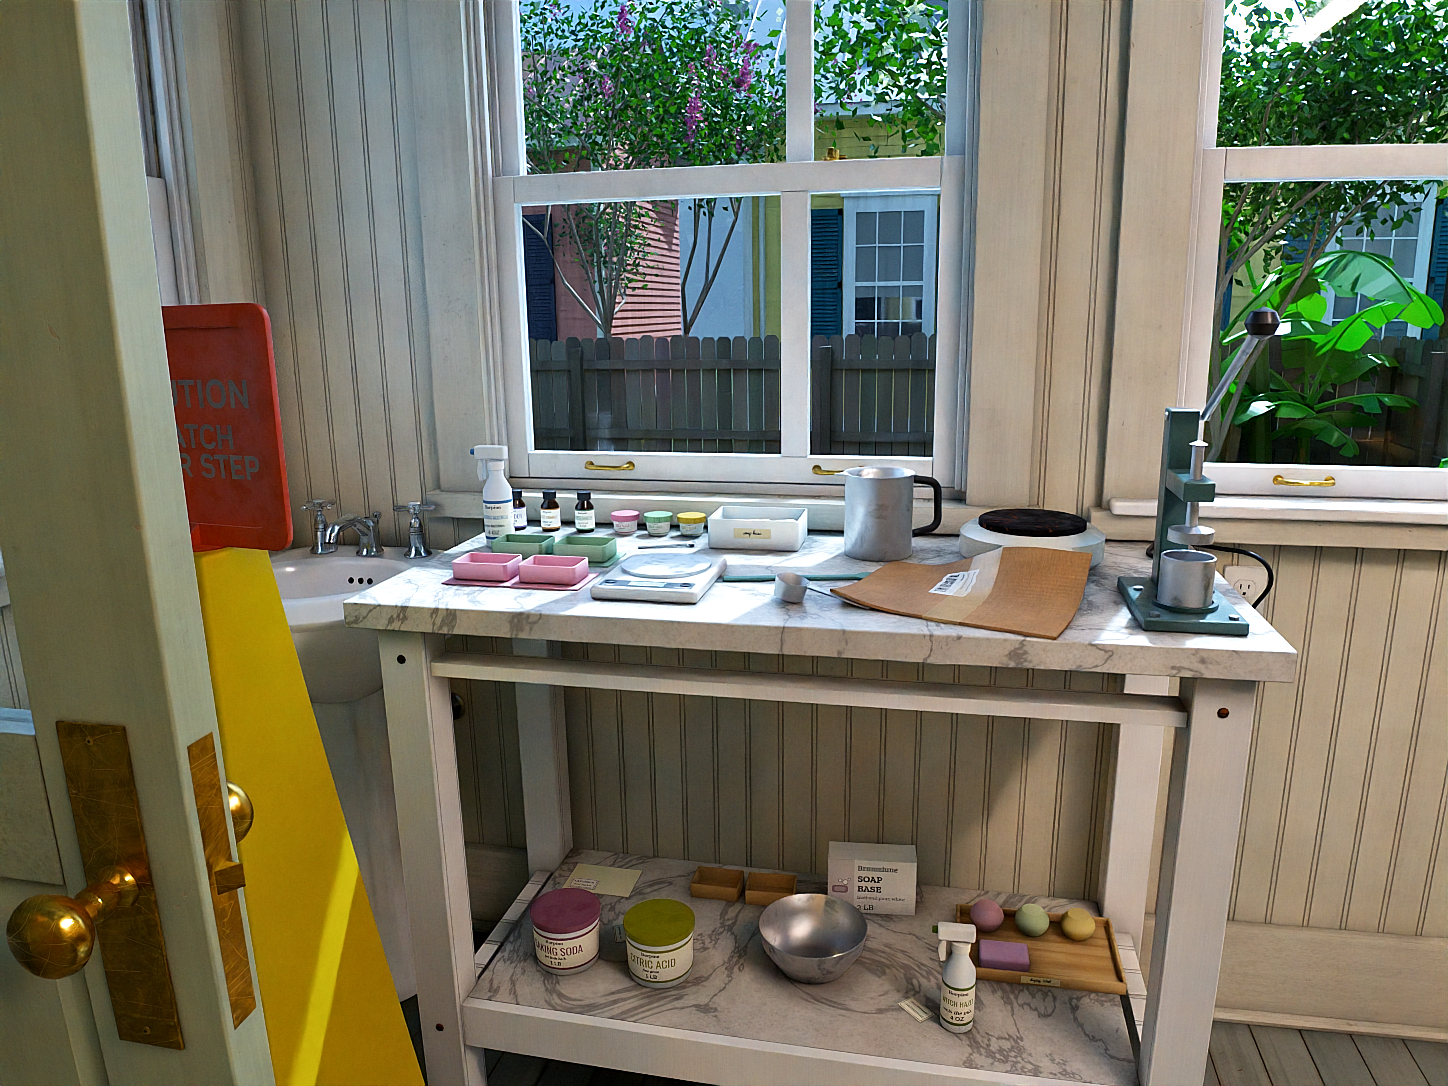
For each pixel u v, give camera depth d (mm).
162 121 1655
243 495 1032
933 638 1185
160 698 598
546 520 1759
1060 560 1309
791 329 1737
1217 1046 1721
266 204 1866
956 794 1833
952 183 1626
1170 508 1283
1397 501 1574
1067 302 1601
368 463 1942
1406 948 1695
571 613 1286
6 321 559
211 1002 648
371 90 1771
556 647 1864
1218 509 1565
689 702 1908
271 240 1880
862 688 1280
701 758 1930
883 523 1509
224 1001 650
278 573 1829
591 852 1957
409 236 1818
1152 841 1772
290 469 1984
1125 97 1515
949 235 1645
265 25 1786
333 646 1593
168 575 594
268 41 1792
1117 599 1309
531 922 1730
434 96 1727
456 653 1434
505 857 2059
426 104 1733
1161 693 1596
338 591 1869
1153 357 1571
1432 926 1696
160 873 630
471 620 1315
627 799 1986
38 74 520
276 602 1106
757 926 1712
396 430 1913
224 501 1043
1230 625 1155
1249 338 1067
